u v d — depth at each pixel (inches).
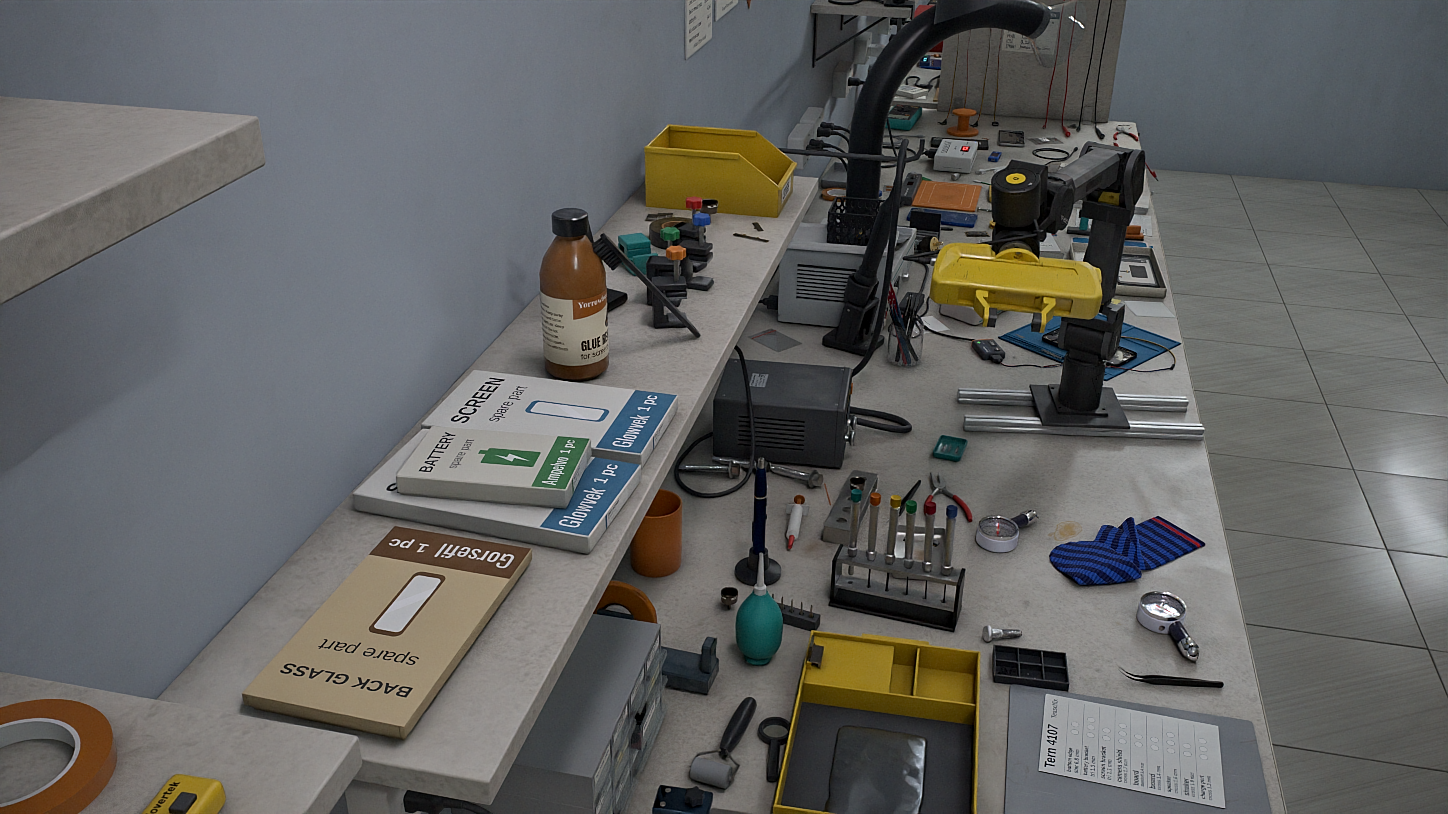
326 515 36.61
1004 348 91.22
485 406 41.32
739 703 57.12
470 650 31.20
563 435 39.64
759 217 60.05
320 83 33.62
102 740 21.56
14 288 13.22
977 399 83.31
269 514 33.60
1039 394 82.49
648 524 64.06
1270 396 152.82
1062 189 63.40
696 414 43.38
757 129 92.93
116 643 28.03
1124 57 227.48
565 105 52.30
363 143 36.23
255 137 17.14
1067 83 143.95
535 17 47.96
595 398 41.91
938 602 62.46
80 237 14.08
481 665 30.70
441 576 33.01
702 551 67.85
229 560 32.00
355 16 34.99
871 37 145.47
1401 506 130.83
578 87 53.61
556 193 52.45
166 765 21.59
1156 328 94.67
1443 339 168.28
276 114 31.77
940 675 58.80
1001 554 67.91
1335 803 93.78
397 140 38.23
